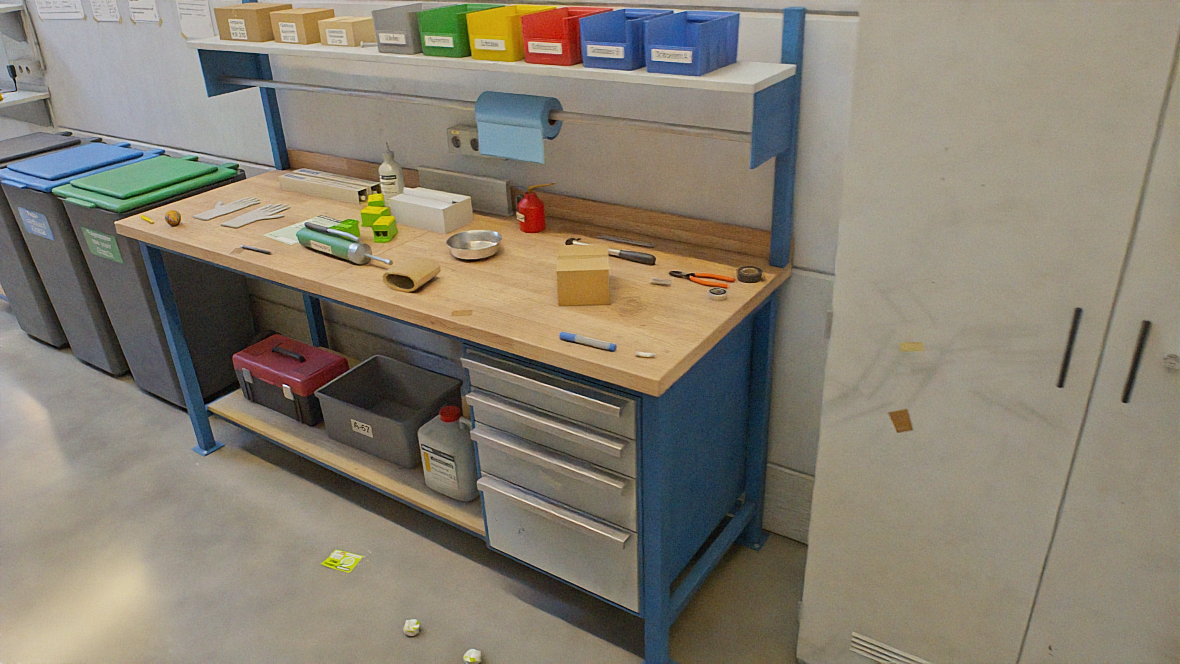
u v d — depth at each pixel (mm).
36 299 3733
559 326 1892
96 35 3604
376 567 2517
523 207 2398
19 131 4398
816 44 1925
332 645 2252
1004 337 1500
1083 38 1253
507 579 2453
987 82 1352
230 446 3121
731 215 2226
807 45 1938
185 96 3405
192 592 2447
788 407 2367
